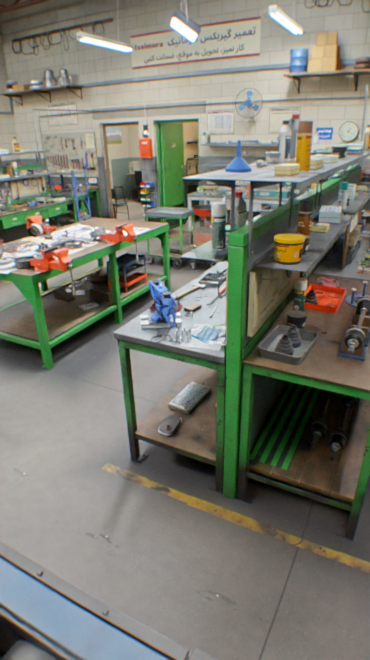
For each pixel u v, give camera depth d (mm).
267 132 6660
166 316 2086
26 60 8245
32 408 3077
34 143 8984
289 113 6385
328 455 2239
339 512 2154
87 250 3879
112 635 817
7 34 8188
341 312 2346
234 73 6530
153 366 3593
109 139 11909
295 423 2497
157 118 7443
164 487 2356
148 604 1746
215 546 2000
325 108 6126
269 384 2495
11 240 6663
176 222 9123
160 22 6735
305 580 1821
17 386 3355
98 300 4449
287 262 1698
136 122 7777
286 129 2363
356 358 1856
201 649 1574
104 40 5866
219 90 6745
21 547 2010
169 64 6944
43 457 2599
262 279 1824
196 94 6947
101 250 3921
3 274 3379
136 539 2048
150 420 2567
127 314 4637
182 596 1776
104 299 4418
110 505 2246
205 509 2207
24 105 8711
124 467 2508
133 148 12717
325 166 2094
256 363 1859
